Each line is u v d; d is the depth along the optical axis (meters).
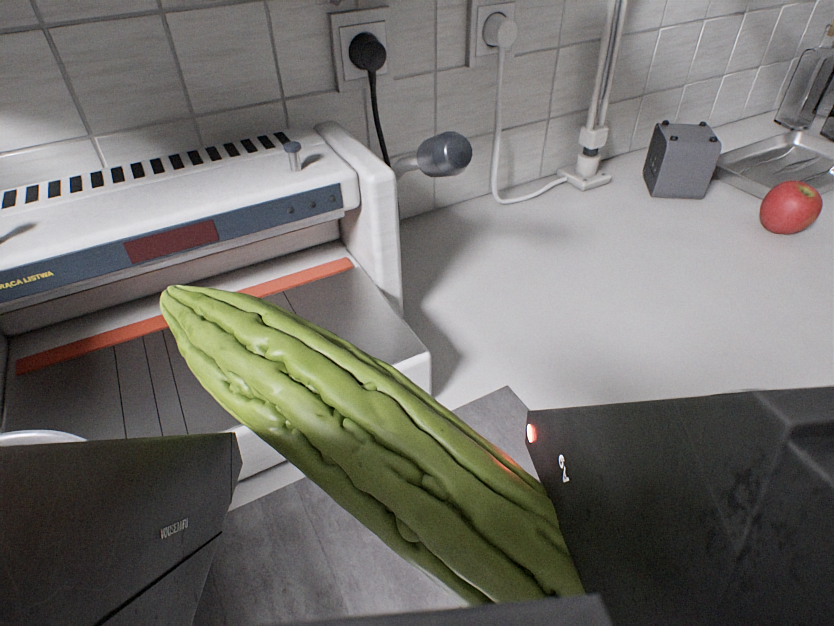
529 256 0.690
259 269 0.559
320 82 0.596
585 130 0.790
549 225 0.748
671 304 0.609
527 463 0.452
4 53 0.452
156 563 0.086
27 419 0.409
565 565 0.111
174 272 0.521
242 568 0.390
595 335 0.573
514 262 0.681
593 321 0.590
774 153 0.906
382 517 0.119
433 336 0.578
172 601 0.091
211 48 0.525
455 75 0.673
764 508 0.051
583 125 0.796
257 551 0.400
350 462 0.120
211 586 0.381
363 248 0.537
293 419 0.125
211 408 0.413
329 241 0.597
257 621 0.362
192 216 0.422
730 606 0.057
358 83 0.607
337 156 0.493
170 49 0.509
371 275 0.543
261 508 0.427
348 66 0.588
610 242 0.711
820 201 0.675
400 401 0.128
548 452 0.121
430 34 0.626
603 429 0.088
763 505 0.051
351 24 0.565
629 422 0.078
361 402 0.124
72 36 0.467
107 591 0.072
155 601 0.085
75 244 0.392
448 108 0.696
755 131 0.984
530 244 0.712
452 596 0.118
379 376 0.131
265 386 0.129
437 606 0.367
